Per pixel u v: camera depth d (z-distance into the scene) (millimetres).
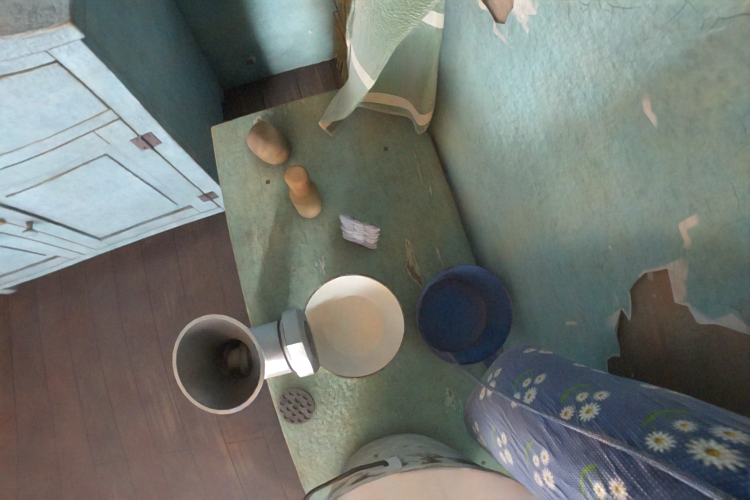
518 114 369
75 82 400
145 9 563
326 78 1233
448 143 605
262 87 1223
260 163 635
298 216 617
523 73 332
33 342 1021
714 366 195
